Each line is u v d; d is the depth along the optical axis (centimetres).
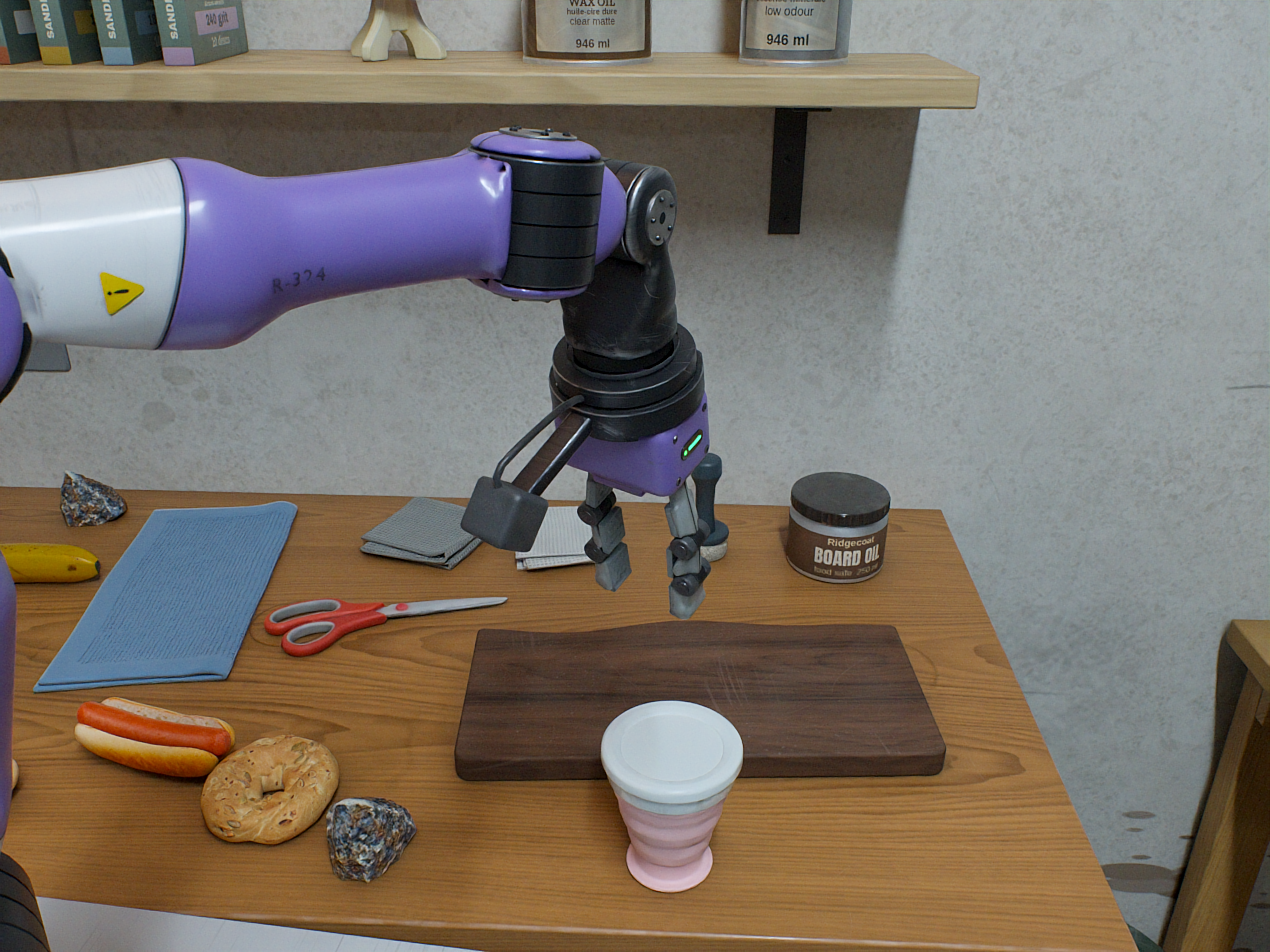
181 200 30.0
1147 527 117.1
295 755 76.9
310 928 67.5
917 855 72.0
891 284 106.8
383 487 119.7
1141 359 108.9
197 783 78.1
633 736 68.2
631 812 66.2
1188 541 117.6
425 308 110.4
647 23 86.6
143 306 29.8
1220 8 94.6
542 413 114.8
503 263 36.8
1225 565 118.6
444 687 88.4
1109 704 127.5
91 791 77.4
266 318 32.7
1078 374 109.9
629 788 64.2
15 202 28.3
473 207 35.4
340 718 84.8
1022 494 116.1
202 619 95.7
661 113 100.9
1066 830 74.1
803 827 74.3
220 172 31.3
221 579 101.8
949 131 100.3
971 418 112.6
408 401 115.0
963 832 73.9
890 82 79.8
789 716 81.7
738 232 105.3
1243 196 101.5
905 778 78.7
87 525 113.2
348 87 81.9
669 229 42.6
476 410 115.0
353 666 91.0
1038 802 76.5
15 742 82.2
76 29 85.6
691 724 69.3
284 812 72.4
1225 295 105.6
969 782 78.4
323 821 74.7
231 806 72.3
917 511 116.5
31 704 86.3
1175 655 124.0
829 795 77.1
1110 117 99.0
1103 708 127.8
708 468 102.9
